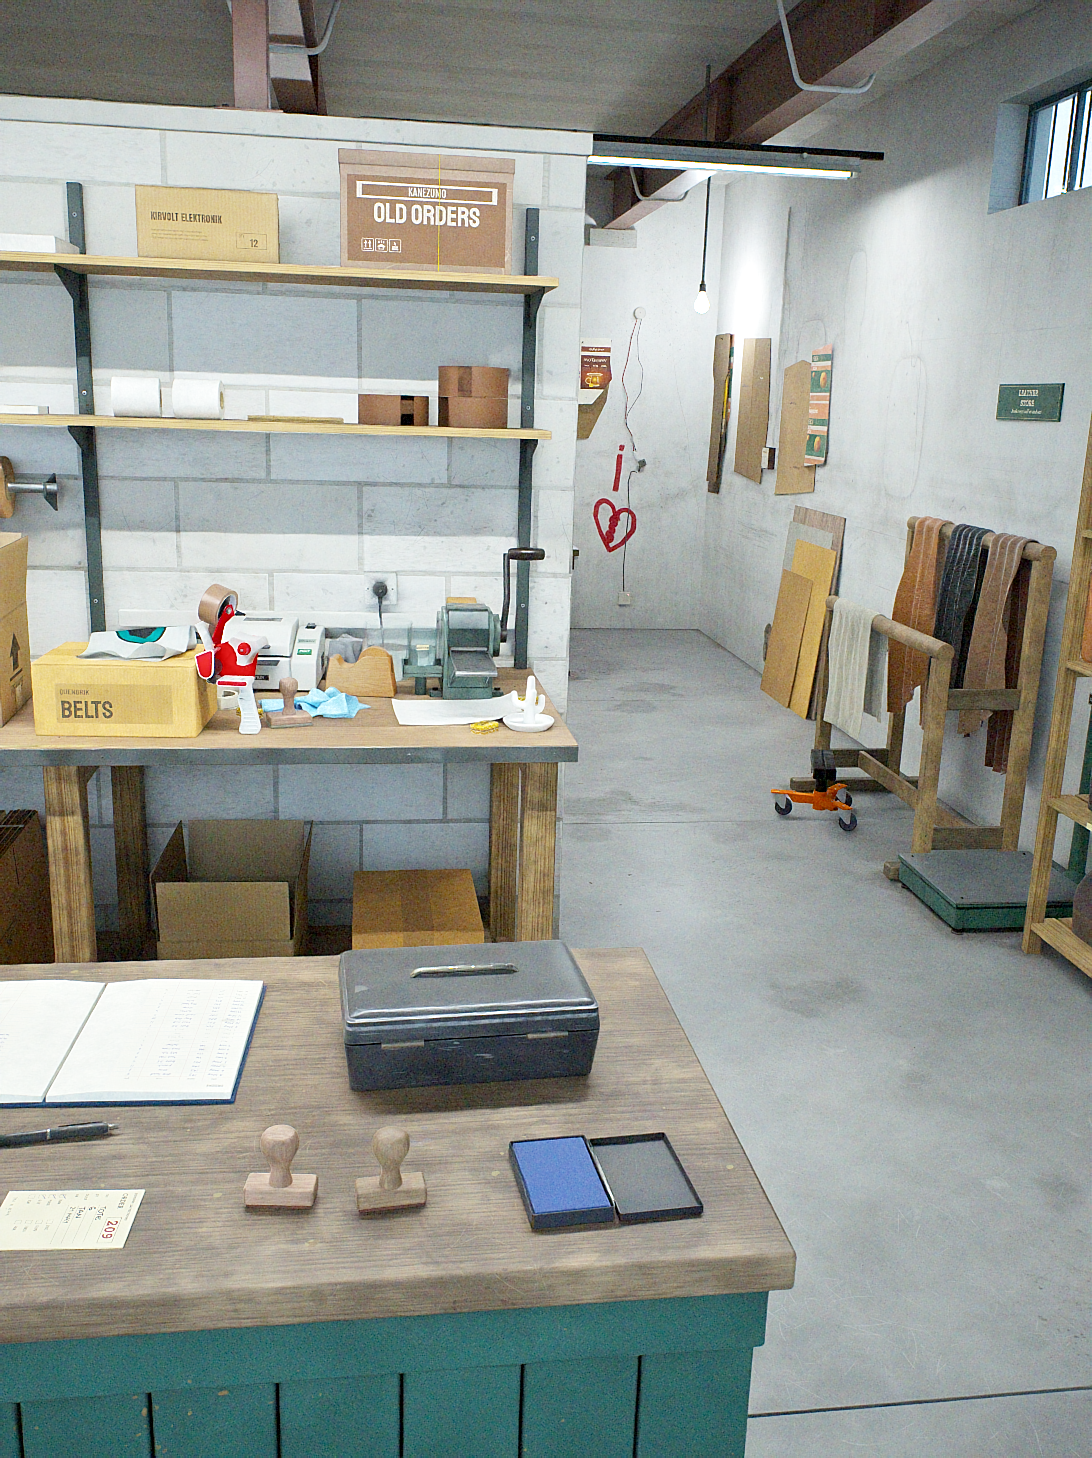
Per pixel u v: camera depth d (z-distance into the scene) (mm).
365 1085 1240
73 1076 1234
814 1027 3391
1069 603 3654
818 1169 2759
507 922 3518
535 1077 1275
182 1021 1343
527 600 3367
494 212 2875
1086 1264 2479
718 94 5792
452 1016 1237
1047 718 4579
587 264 8628
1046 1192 2704
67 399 3121
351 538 3299
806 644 6819
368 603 3301
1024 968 3798
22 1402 990
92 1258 994
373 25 5168
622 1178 1117
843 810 4955
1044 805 3792
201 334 3128
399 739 2677
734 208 8417
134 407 2969
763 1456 1999
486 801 3525
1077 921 3768
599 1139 1166
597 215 8560
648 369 8855
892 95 5900
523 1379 1054
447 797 3507
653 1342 1048
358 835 3497
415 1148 1154
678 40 5234
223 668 2685
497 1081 1269
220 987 1424
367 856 3515
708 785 5518
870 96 6049
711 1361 1072
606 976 1513
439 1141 1166
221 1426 1020
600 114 6630
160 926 2838
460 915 3047
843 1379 2163
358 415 3067
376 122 3055
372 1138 1061
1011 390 4805
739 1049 3262
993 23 4862
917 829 4457
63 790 2587
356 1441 1042
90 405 3098
